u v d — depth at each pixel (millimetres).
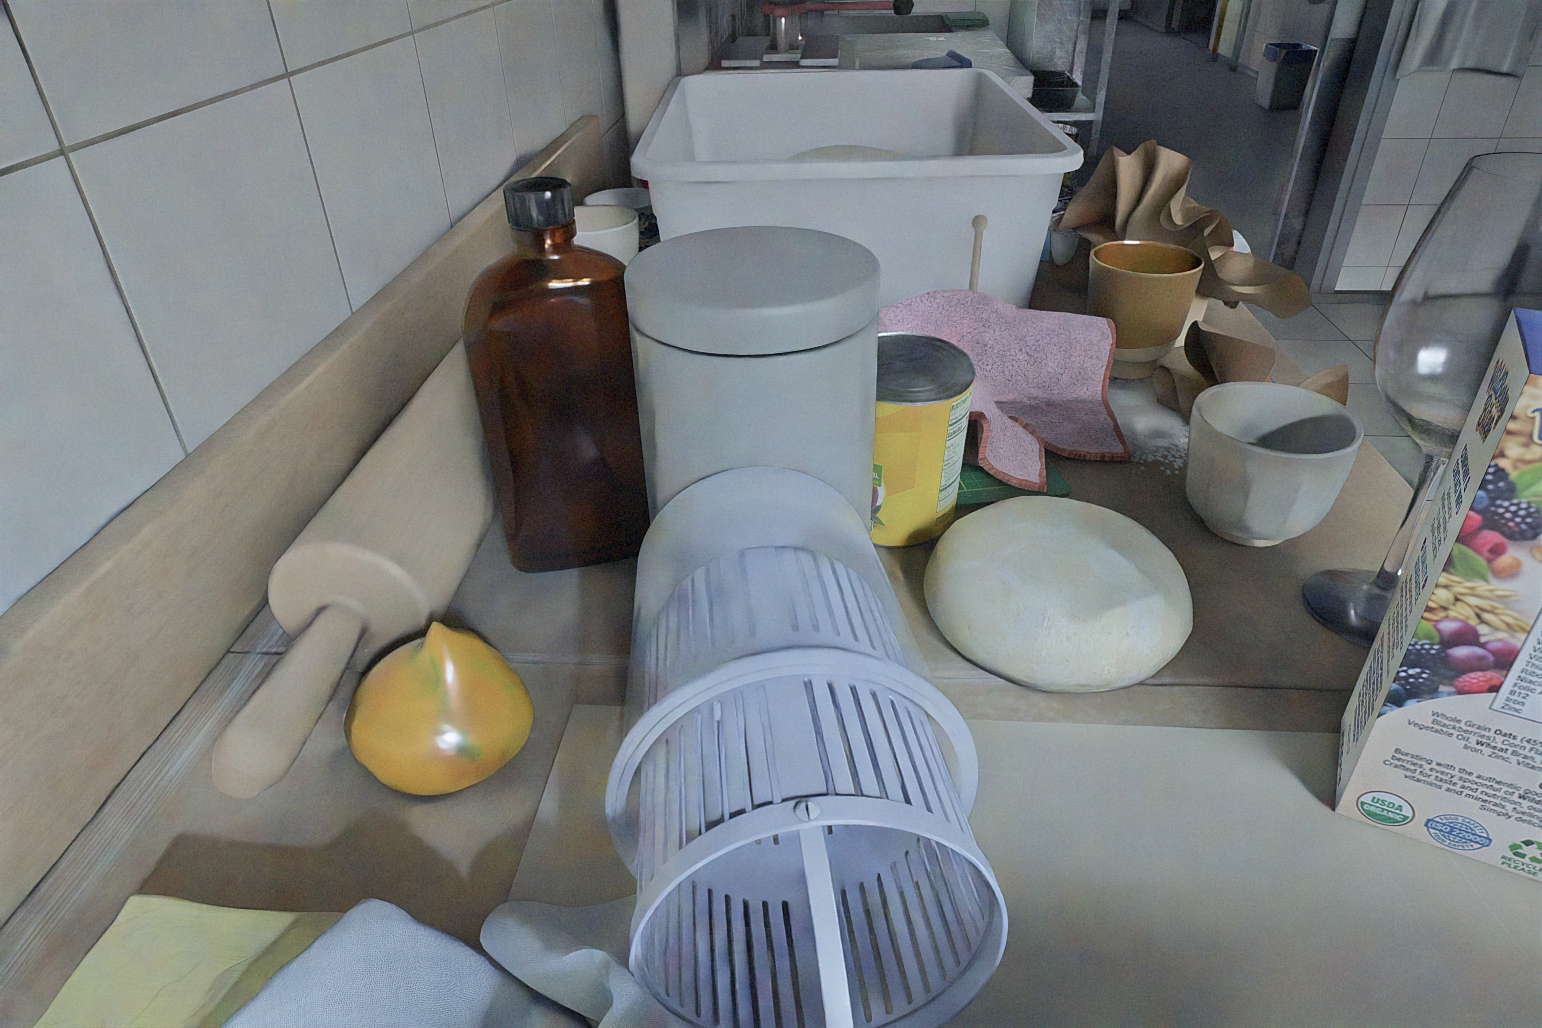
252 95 565
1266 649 487
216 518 489
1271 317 3084
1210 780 415
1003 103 970
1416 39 2780
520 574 554
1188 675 472
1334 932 355
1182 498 606
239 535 508
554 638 506
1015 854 386
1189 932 356
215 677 486
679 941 351
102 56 451
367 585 450
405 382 696
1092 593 462
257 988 305
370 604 455
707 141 1122
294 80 608
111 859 395
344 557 444
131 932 323
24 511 414
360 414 632
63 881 387
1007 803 407
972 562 486
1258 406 579
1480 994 334
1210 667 477
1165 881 374
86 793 408
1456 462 354
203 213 525
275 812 414
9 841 370
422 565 463
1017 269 805
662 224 790
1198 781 415
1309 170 3207
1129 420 693
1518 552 316
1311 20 5892
